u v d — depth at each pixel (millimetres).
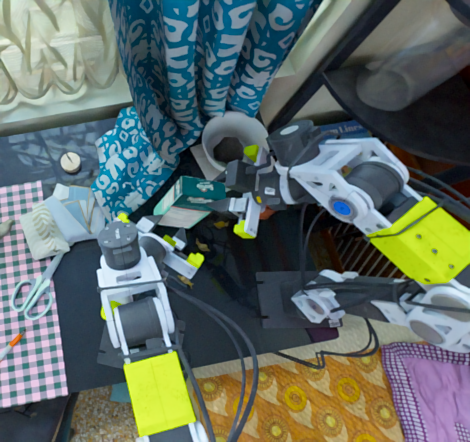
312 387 1005
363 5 669
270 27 493
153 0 521
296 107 971
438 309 348
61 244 730
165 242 501
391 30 763
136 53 633
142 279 402
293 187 449
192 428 343
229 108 815
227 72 583
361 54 831
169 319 381
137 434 1287
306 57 807
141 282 383
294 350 1034
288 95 959
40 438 920
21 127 865
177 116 699
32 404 938
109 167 784
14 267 741
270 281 715
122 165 768
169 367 365
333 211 391
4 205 785
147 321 378
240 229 509
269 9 478
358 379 1009
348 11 677
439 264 333
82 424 1300
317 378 1012
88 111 852
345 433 968
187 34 459
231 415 983
